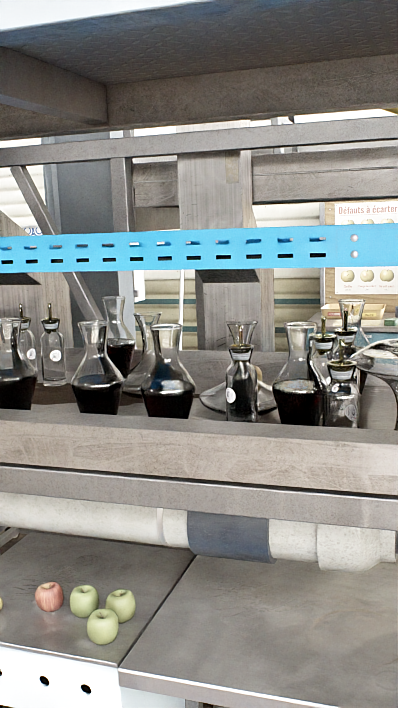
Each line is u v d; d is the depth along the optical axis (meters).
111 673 1.573
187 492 1.360
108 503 1.519
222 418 1.718
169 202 2.334
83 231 3.766
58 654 1.580
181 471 1.339
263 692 1.387
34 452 1.437
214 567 1.900
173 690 1.444
